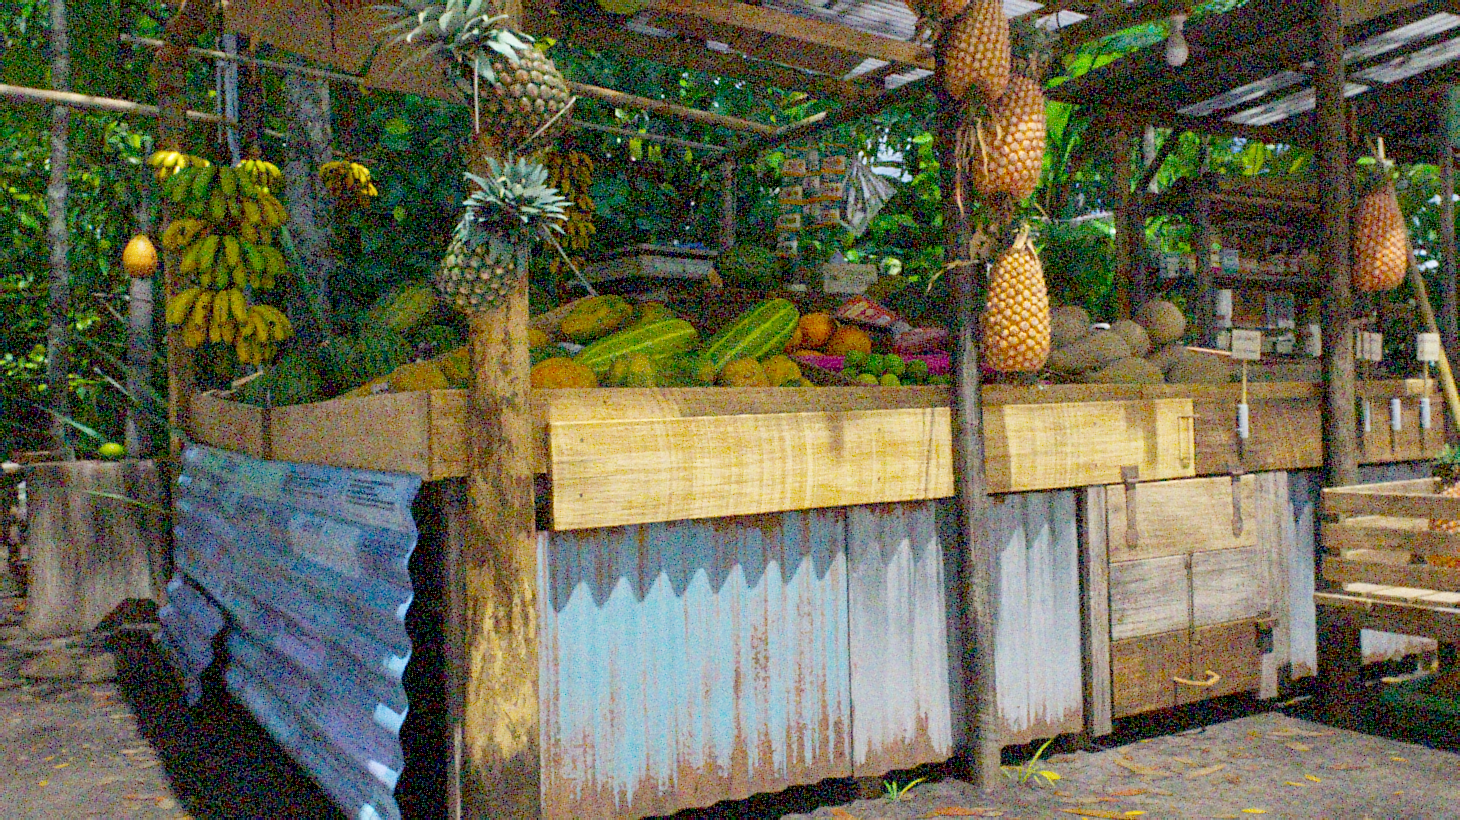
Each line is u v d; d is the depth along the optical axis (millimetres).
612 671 2101
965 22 2336
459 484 1985
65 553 4590
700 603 2181
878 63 4654
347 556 2288
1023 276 2357
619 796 2099
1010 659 2568
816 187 4460
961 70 2300
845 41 4111
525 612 1931
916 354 2920
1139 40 6813
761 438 2218
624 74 6250
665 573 2146
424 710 3210
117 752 2874
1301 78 5829
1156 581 2744
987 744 2419
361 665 2151
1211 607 2837
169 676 3730
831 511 2336
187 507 4141
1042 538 2607
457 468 1955
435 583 5149
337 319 5370
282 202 7208
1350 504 2782
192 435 4431
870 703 2371
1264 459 2947
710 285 3450
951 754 2486
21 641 4403
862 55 4174
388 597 2054
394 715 1973
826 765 2334
